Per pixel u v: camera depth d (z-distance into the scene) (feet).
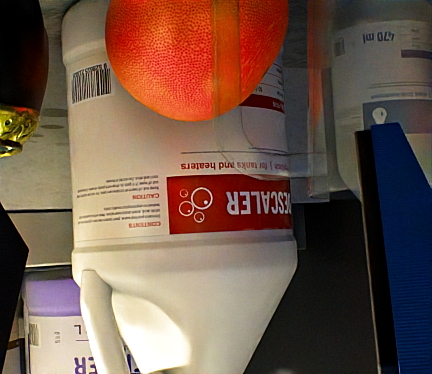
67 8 1.854
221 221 1.664
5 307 0.372
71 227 2.226
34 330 2.466
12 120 1.217
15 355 2.837
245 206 1.691
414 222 0.297
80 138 1.765
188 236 1.650
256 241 1.694
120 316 1.871
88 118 1.740
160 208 1.654
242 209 1.687
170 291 1.655
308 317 2.829
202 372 1.746
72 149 1.808
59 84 2.187
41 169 2.139
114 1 1.375
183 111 1.399
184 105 1.380
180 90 1.350
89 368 2.352
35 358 2.462
